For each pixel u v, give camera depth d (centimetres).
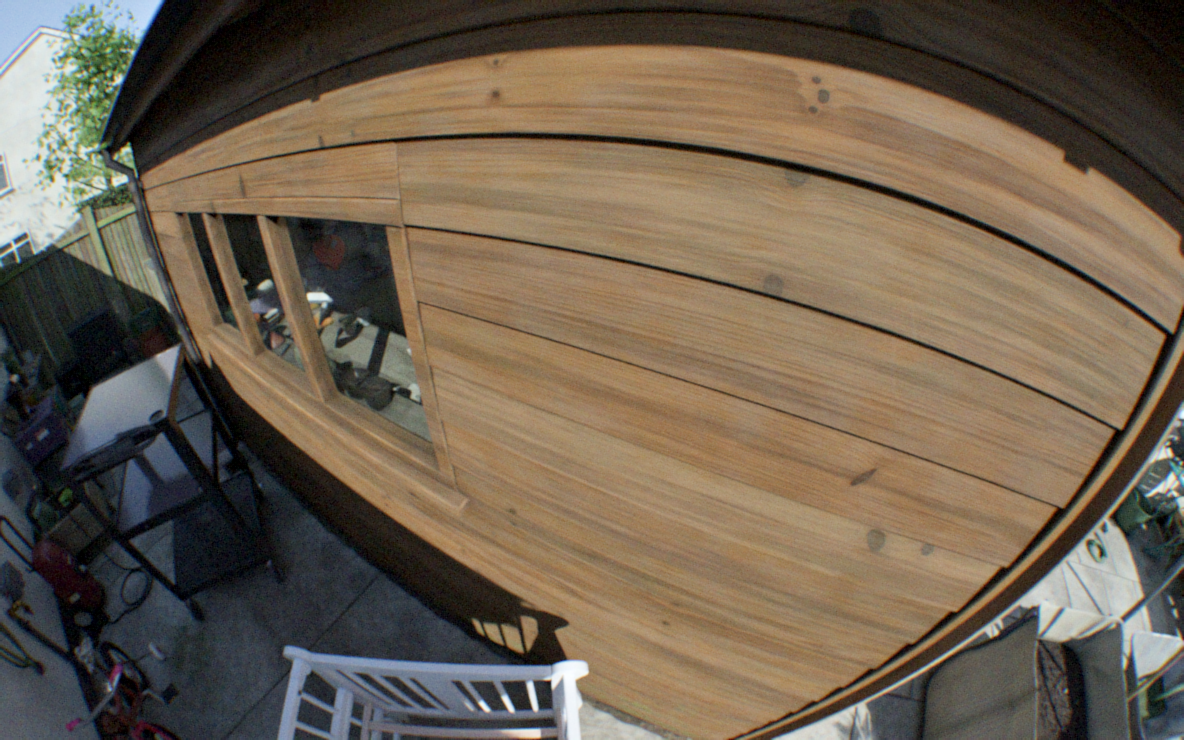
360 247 273.7
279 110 54.6
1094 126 10.1
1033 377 22.3
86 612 110.6
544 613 102.6
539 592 95.7
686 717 103.4
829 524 43.2
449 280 54.5
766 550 50.1
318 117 50.8
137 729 67.9
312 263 140.5
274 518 196.5
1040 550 25.7
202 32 38.3
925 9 15.2
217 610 146.0
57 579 98.8
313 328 94.1
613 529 64.9
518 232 44.8
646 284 40.8
